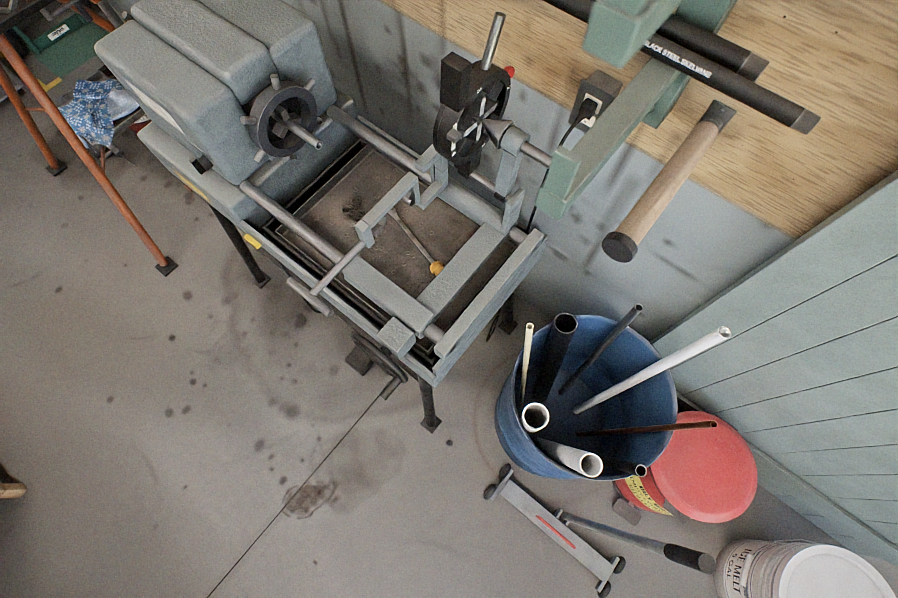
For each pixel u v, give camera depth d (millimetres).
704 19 629
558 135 1065
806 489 1410
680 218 1012
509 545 1589
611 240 691
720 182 877
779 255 854
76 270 1997
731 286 1011
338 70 1498
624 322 1189
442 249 1164
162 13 979
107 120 1750
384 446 1714
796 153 744
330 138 1243
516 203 953
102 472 1689
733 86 603
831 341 916
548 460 1127
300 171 1225
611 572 1513
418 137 1486
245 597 1539
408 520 1621
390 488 1660
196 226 2073
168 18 973
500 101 890
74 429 1747
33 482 1679
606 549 1581
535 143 1138
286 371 1823
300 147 1118
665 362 1159
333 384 1802
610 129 602
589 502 1637
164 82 933
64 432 1743
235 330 1888
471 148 918
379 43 1246
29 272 1995
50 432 1744
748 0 631
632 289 1342
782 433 1288
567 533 1530
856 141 675
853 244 733
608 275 1369
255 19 998
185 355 1851
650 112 793
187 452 1712
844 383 981
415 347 1074
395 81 1332
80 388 1805
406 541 1596
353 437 1727
